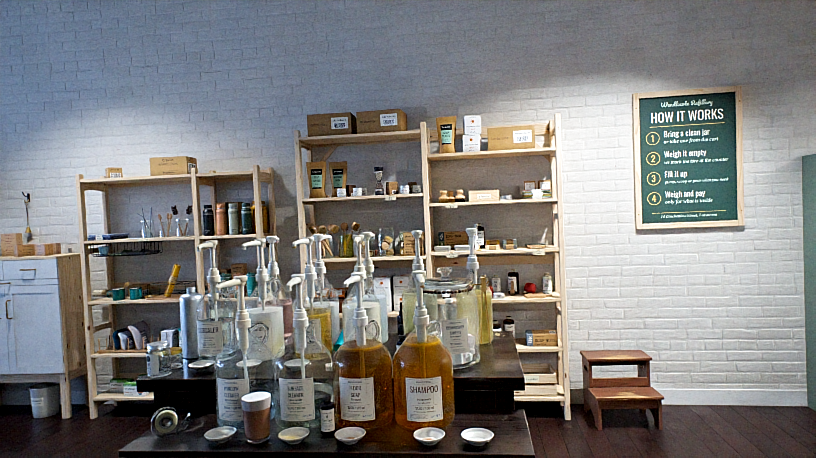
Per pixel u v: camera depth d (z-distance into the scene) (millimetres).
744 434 3254
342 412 1478
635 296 3764
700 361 3732
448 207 3587
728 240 3678
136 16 4134
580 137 3767
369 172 3962
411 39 3883
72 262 4094
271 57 4016
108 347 4097
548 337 3596
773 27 3591
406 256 3661
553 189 3749
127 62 4155
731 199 3648
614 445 3164
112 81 4178
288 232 4054
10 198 4322
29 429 3836
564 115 3774
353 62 3942
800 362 3654
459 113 3862
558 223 3509
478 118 3588
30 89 4263
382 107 3929
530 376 3582
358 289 1524
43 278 3960
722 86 3644
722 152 3643
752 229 3657
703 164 3660
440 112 3879
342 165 3836
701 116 3650
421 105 3896
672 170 3686
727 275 3686
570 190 3790
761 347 3678
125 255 3932
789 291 3643
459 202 3580
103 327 4104
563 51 3758
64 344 3991
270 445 1420
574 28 3743
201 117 4101
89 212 4246
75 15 4191
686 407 3697
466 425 1492
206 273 4147
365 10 3916
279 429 1522
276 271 2087
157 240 3852
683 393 3742
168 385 1735
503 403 1646
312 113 3996
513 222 3847
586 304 3807
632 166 3732
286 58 4002
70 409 4035
